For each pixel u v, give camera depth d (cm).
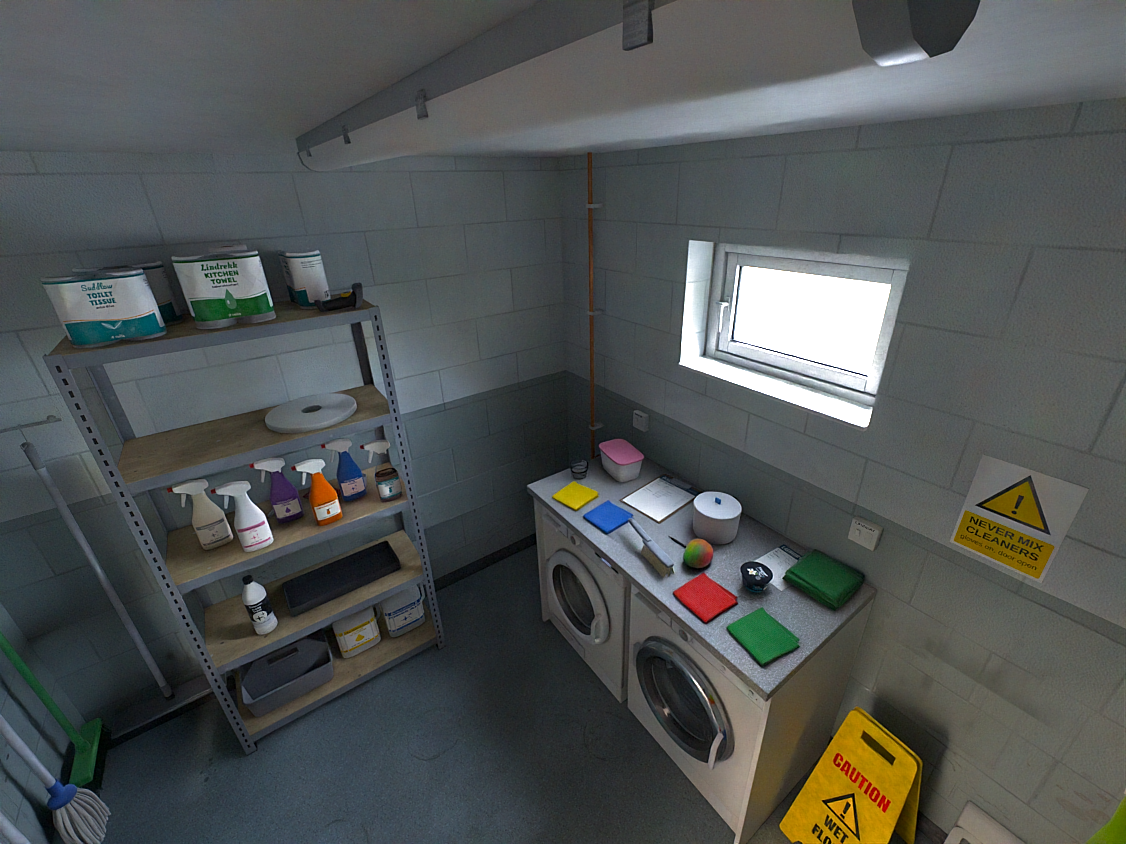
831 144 141.1
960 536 140.9
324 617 208.5
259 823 185.2
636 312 228.0
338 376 216.7
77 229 155.1
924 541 149.6
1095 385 110.1
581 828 181.2
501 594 286.4
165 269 170.7
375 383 227.4
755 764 150.8
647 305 220.8
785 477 184.8
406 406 240.2
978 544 137.6
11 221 146.5
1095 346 108.4
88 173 152.5
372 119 76.3
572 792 192.0
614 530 197.7
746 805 160.3
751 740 155.2
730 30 26.6
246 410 199.8
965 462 135.0
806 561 172.4
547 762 202.3
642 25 30.3
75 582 185.0
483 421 269.8
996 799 152.7
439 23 42.6
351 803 190.5
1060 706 132.1
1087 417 112.6
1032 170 109.1
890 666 170.2
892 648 167.8
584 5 34.5
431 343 237.1
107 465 147.4
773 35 25.2
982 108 106.8
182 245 171.2
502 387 269.8
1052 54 59.8
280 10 38.6
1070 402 114.2
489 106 48.4
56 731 181.7
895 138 128.2
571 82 37.9
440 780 197.1
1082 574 120.9
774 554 182.6
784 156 153.0
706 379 203.9
